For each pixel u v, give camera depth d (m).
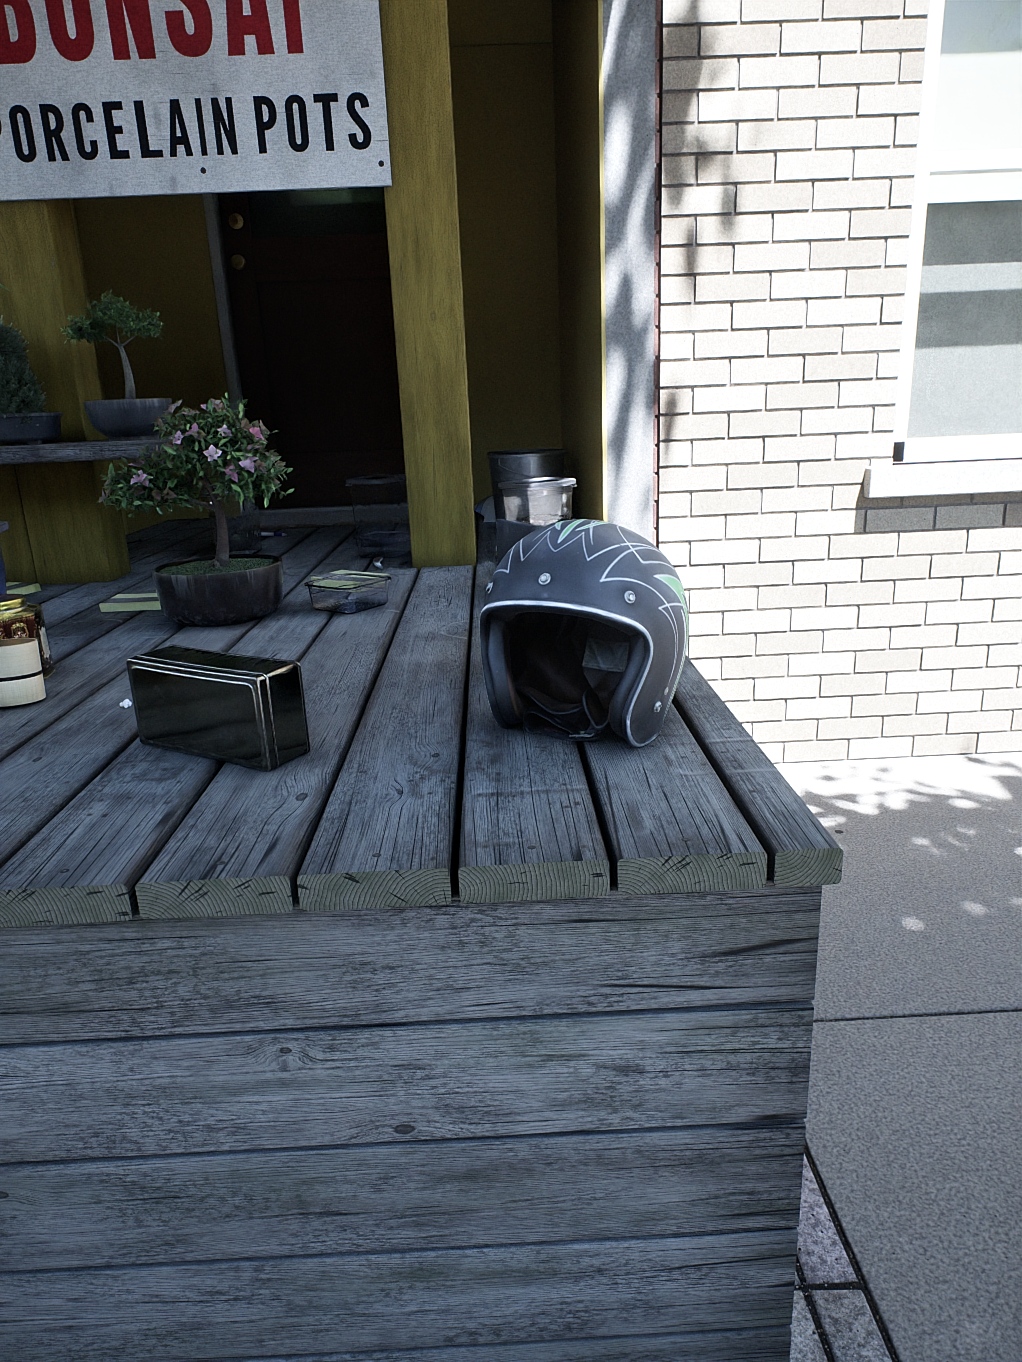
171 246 3.419
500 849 0.834
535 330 3.545
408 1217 0.949
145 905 0.808
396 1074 0.895
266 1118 0.906
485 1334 1.002
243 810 0.940
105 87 1.990
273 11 1.957
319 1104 0.903
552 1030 0.884
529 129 3.337
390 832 0.877
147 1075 0.887
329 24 1.967
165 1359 0.998
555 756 1.048
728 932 0.858
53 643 1.694
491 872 0.808
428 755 1.068
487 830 0.873
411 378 2.202
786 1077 0.909
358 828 0.888
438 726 1.164
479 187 3.389
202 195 3.360
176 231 3.404
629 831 0.858
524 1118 0.915
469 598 1.938
